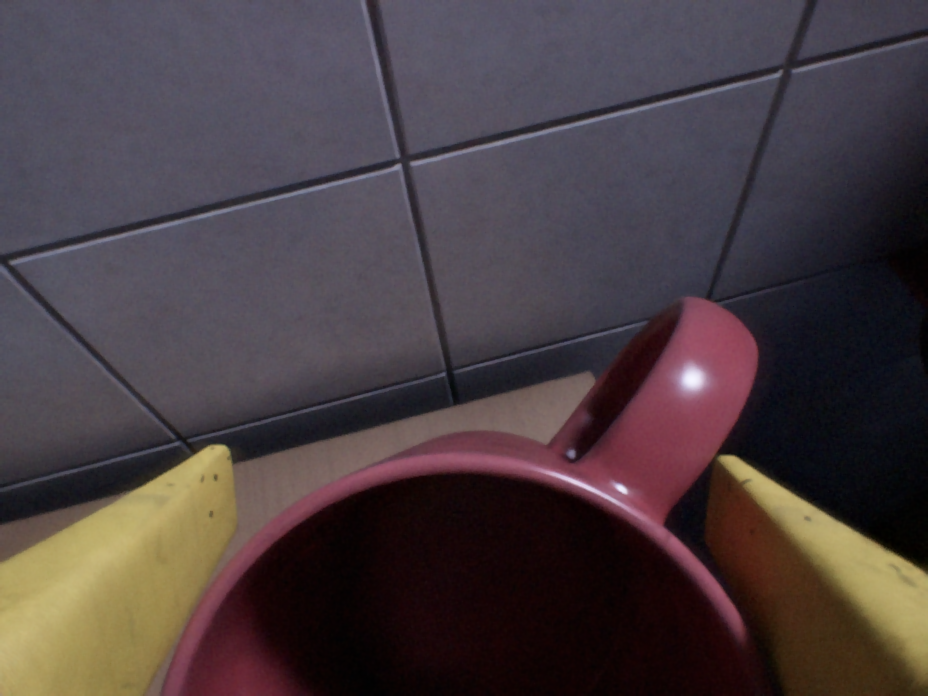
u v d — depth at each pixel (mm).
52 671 63
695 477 100
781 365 471
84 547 76
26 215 232
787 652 81
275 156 236
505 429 358
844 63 263
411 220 277
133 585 78
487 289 324
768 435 578
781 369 476
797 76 262
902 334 477
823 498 794
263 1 193
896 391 565
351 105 227
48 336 281
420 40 214
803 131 288
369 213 268
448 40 216
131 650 78
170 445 371
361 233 275
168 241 255
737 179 303
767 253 355
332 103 224
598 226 306
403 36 211
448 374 381
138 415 341
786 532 83
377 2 201
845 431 617
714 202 312
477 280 317
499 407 365
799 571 79
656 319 144
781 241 350
